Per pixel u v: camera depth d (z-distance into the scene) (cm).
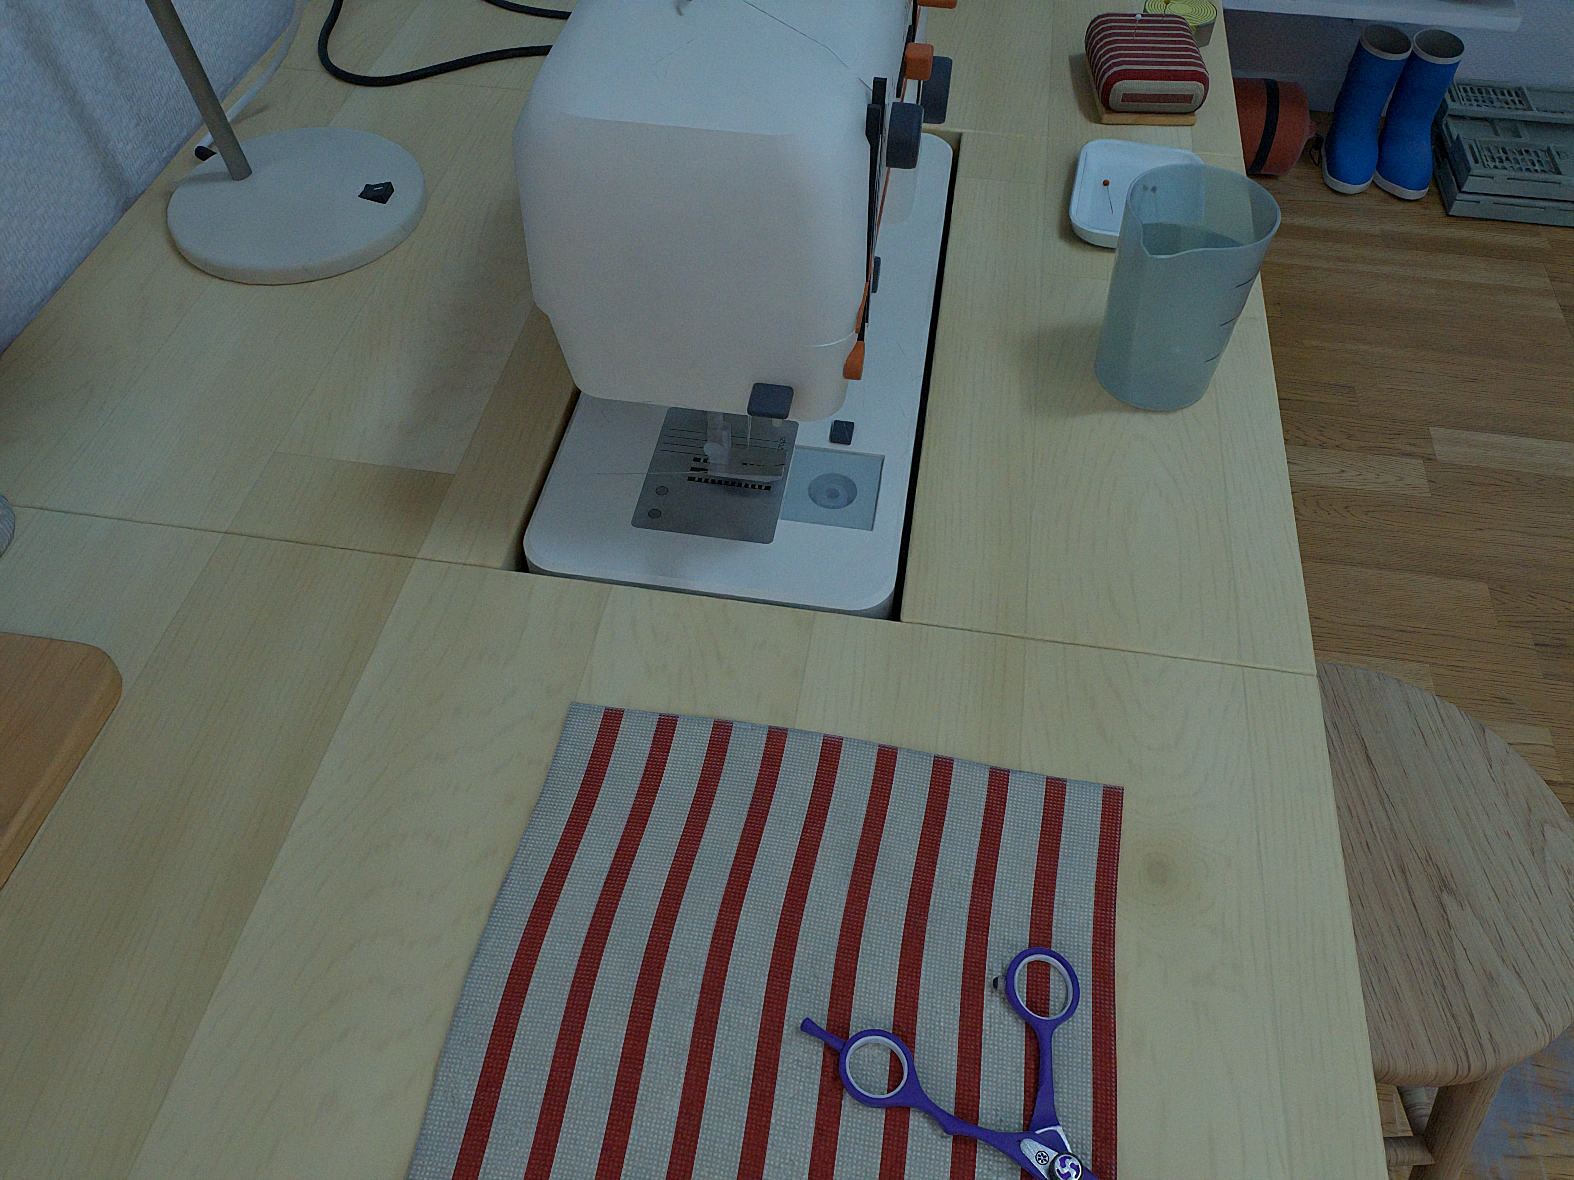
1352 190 201.5
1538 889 76.3
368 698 49.6
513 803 46.7
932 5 55.1
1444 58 192.0
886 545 55.1
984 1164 38.6
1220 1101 39.9
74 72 67.6
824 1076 40.2
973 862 45.2
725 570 54.1
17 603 52.6
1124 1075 40.4
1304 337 180.3
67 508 56.2
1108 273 68.1
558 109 40.4
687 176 40.6
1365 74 196.8
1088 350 63.9
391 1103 39.7
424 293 66.4
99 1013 41.4
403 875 44.7
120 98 71.5
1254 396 61.7
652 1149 38.8
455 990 42.0
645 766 47.6
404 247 69.1
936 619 52.5
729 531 55.6
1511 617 147.2
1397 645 144.4
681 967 42.5
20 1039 40.9
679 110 40.1
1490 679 141.4
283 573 53.8
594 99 40.4
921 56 52.5
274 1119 39.3
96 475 57.5
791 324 44.6
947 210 86.6
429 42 84.0
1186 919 43.9
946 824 46.1
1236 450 59.2
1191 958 43.0
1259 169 203.1
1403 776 81.5
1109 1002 41.8
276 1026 41.2
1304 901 44.4
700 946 43.0
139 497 56.6
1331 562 152.5
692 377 47.3
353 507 56.3
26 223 65.5
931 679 50.5
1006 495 57.2
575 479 57.6
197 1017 41.4
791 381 46.7
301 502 56.5
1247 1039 41.2
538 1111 39.5
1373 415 169.7
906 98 66.2
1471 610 147.8
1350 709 84.7
